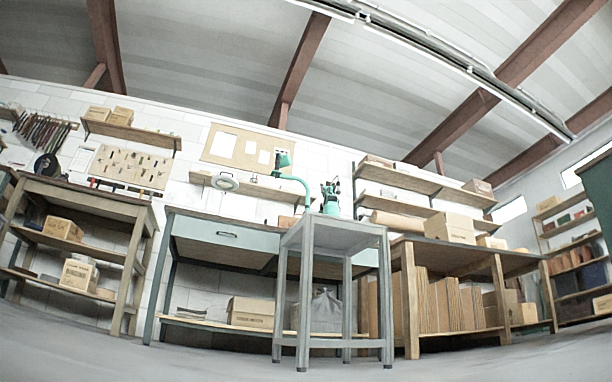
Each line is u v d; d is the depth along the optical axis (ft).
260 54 10.248
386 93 11.690
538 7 7.195
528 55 8.513
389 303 4.201
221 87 11.709
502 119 12.269
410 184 10.625
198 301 6.777
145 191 7.468
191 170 7.639
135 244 5.316
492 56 9.373
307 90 11.814
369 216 9.328
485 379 1.938
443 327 6.558
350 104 12.406
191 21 8.855
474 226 11.201
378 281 6.221
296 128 13.947
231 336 6.657
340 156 10.638
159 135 7.782
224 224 5.565
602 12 6.517
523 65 8.743
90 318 5.530
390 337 3.937
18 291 4.799
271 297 7.502
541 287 13.532
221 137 9.176
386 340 3.888
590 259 10.360
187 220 5.325
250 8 8.546
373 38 9.430
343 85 11.484
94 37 7.940
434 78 10.733
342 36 9.457
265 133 9.932
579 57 8.418
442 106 12.038
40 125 6.655
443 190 10.902
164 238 5.010
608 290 9.669
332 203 5.418
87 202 5.290
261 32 9.391
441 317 6.733
